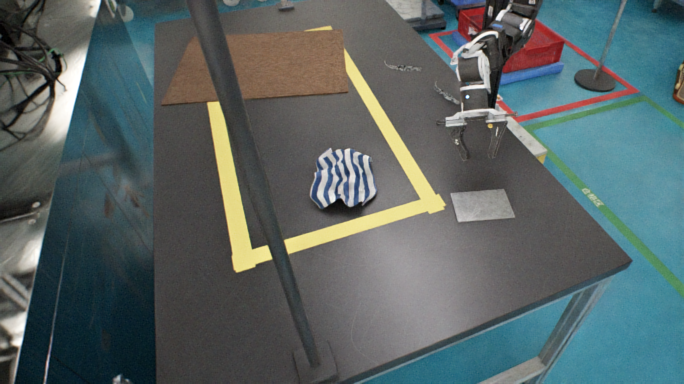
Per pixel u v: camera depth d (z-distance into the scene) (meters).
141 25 3.168
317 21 1.590
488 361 1.432
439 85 1.292
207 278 0.795
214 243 0.853
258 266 0.817
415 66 1.369
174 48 1.422
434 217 0.917
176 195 0.943
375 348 0.709
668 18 3.508
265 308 0.755
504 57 0.979
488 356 1.445
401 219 0.911
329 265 0.823
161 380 0.659
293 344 0.709
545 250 0.862
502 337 1.494
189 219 0.895
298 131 1.116
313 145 1.077
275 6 1.680
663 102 2.591
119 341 0.899
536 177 1.014
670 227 1.874
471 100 0.897
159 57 1.377
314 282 0.796
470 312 0.760
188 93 1.224
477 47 0.904
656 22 3.440
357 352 0.703
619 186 2.053
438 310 0.762
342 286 0.791
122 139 1.301
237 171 1.003
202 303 0.758
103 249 0.952
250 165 0.365
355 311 0.756
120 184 1.177
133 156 1.367
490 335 1.499
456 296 0.783
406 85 1.287
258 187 0.385
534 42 2.942
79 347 0.736
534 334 1.505
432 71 1.350
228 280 0.793
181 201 0.931
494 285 0.801
